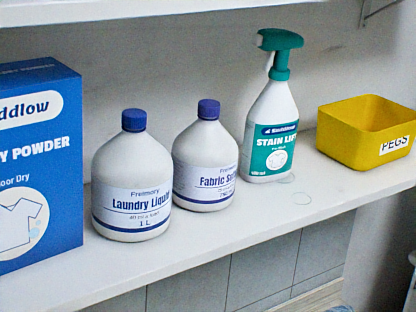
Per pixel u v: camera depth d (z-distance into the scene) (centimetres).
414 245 170.1
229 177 88.9
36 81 67.1
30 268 75.4
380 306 173.0
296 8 106.5
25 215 72.5
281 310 141.1
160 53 93.4
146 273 76.6
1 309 68.6
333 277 150.7
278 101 94.4
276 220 90.1
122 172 77.2
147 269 77.1
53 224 75.8
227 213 90.7
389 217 155.6
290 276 139.2
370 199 100.9
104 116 92.1
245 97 108.0
